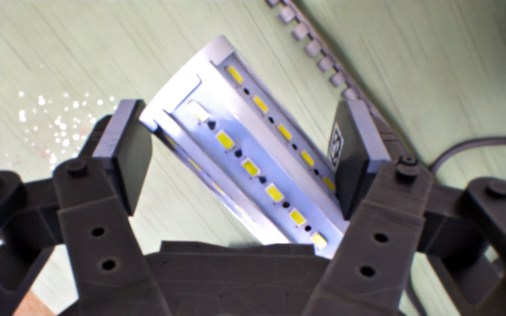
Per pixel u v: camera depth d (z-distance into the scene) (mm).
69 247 66
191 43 268
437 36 265
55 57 272
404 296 349
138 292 56
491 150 296
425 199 81
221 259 71
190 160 117
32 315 1300
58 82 279
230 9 259
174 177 306
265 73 275
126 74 276
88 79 278
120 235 68
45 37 267
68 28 265
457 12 259
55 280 345
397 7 258
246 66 108
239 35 266
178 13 261
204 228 324
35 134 294
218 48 99
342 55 270
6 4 259
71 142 296
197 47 269
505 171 302
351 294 57
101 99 283
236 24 263
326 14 260
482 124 288
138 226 323
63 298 352
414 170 85
